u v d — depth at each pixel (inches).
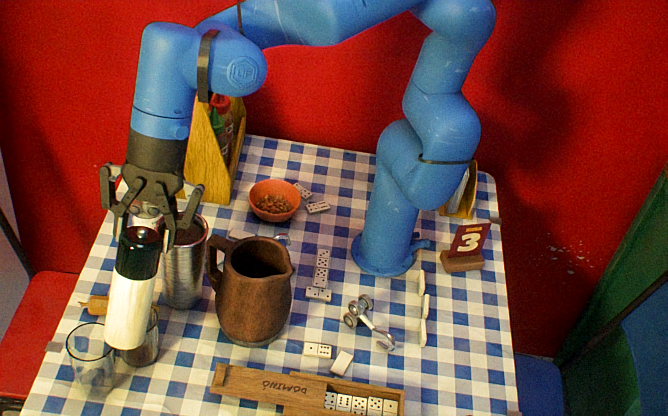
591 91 63.31
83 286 54.38
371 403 49.20
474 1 42.32
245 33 41.10
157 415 47.97
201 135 57.17
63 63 66.51
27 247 83.76
